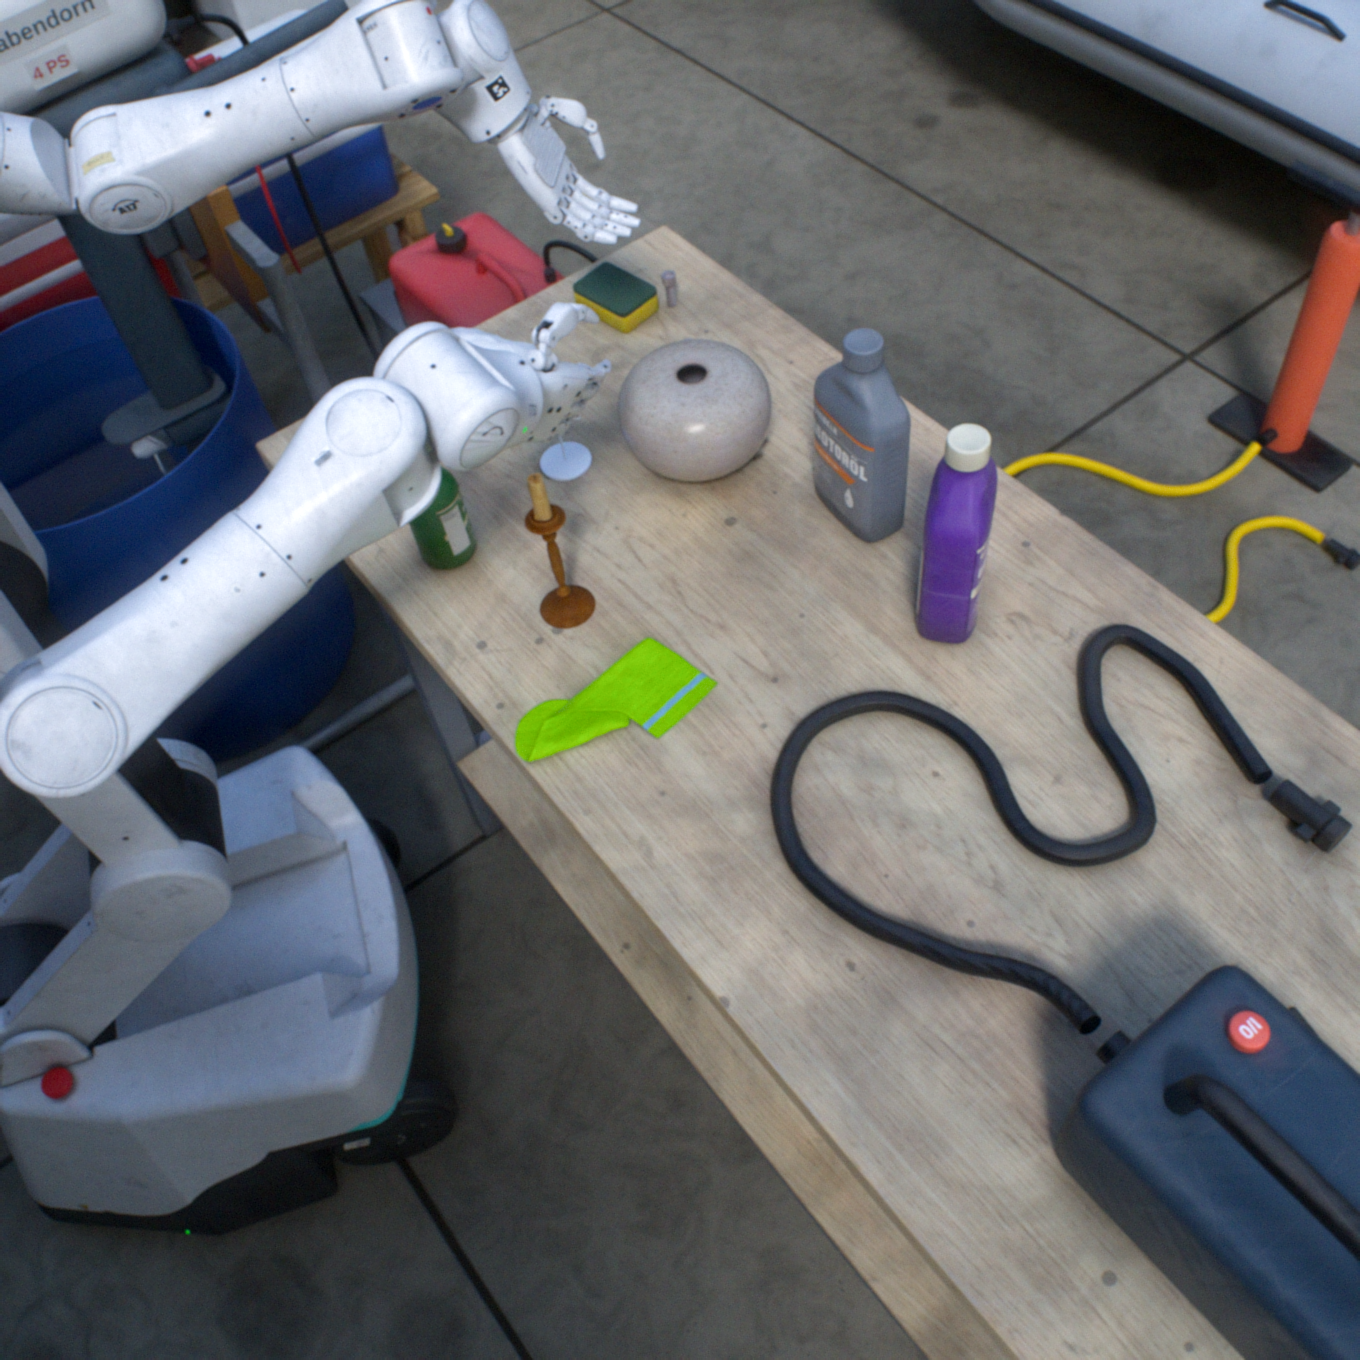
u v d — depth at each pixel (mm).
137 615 896
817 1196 1613
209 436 1963
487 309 2332
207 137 1182
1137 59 2722
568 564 1396
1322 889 1099
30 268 2314
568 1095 1966
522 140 1300
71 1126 1640
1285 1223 817
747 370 1381
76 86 1659
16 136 1135
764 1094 1694
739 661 1298
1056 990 1020
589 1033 2021
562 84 3702
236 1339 1795
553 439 1515
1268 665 1239
